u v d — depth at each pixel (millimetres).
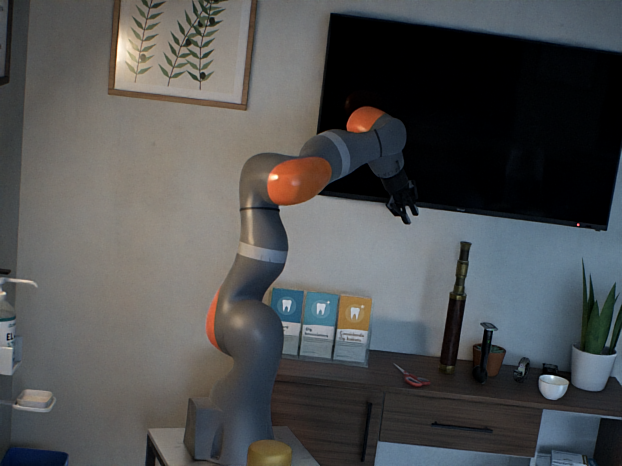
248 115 3847
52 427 4148
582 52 3778
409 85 3783
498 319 4110
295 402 3771
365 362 3955
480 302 4087
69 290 3998
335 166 3347
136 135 3848
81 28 3731
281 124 3862
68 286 3993
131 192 3905
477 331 4119
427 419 3812
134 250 3967
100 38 3745
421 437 3831
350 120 3506
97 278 3990
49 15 3713
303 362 3868
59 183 3883
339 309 3879
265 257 3273
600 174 3906
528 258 4047
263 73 3808
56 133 3831
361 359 3936
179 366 4103
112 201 3911
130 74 3778
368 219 3976
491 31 3803
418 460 4233
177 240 3964
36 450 3992
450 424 3822
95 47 3752
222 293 3341
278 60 3797
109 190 3899
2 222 3699
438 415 3810
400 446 4213
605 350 4045
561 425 4220
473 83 3792
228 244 3978
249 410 3374
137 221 3937
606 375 3973
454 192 3900
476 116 3825
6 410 4043
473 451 3877
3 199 3678
